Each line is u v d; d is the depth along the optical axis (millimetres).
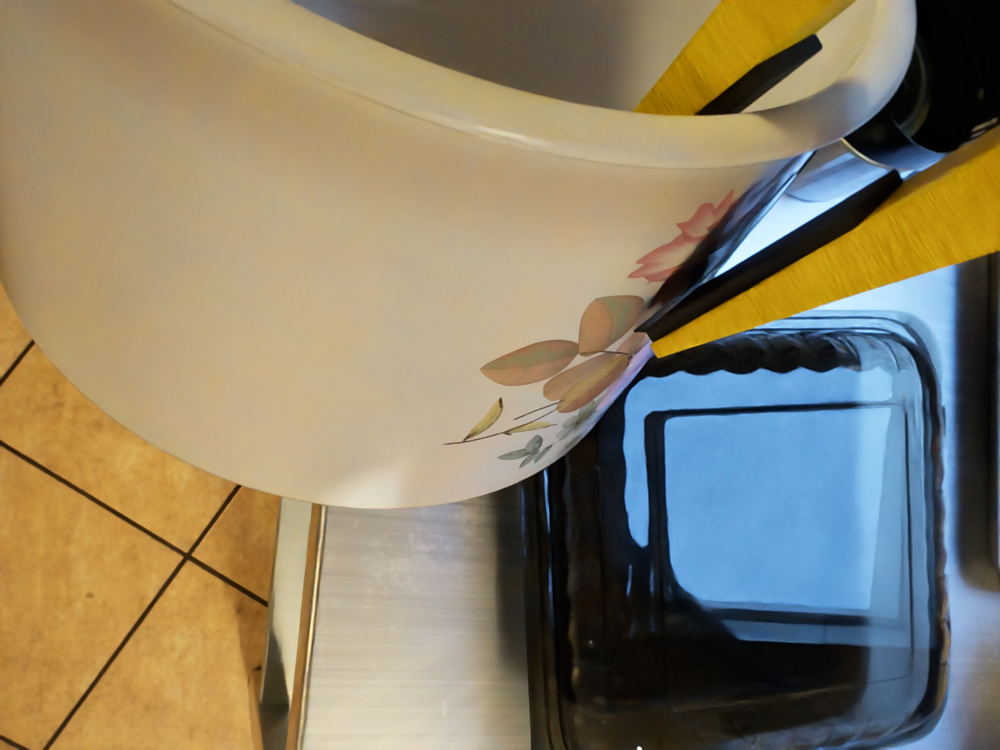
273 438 131
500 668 435
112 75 89
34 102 99
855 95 105
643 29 180
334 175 90
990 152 85
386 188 91
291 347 113
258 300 107
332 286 103
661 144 88
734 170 101
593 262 105
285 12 77
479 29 201
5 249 132
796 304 104
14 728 1155
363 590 412
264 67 82
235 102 86
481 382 122
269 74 82
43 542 1159
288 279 103
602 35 187
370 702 415
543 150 84
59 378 1159
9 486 1145
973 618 527
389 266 100
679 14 172
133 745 1200
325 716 409
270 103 85
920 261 93
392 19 202
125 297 116
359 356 114
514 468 154
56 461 1161
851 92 105
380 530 414
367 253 99
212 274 106
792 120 98
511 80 206
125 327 121
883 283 96
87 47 88
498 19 198
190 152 92
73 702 1176
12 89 101
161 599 1205
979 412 524
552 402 136
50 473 1161
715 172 99
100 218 107
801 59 100
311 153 88
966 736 528
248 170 92
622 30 183
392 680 418
